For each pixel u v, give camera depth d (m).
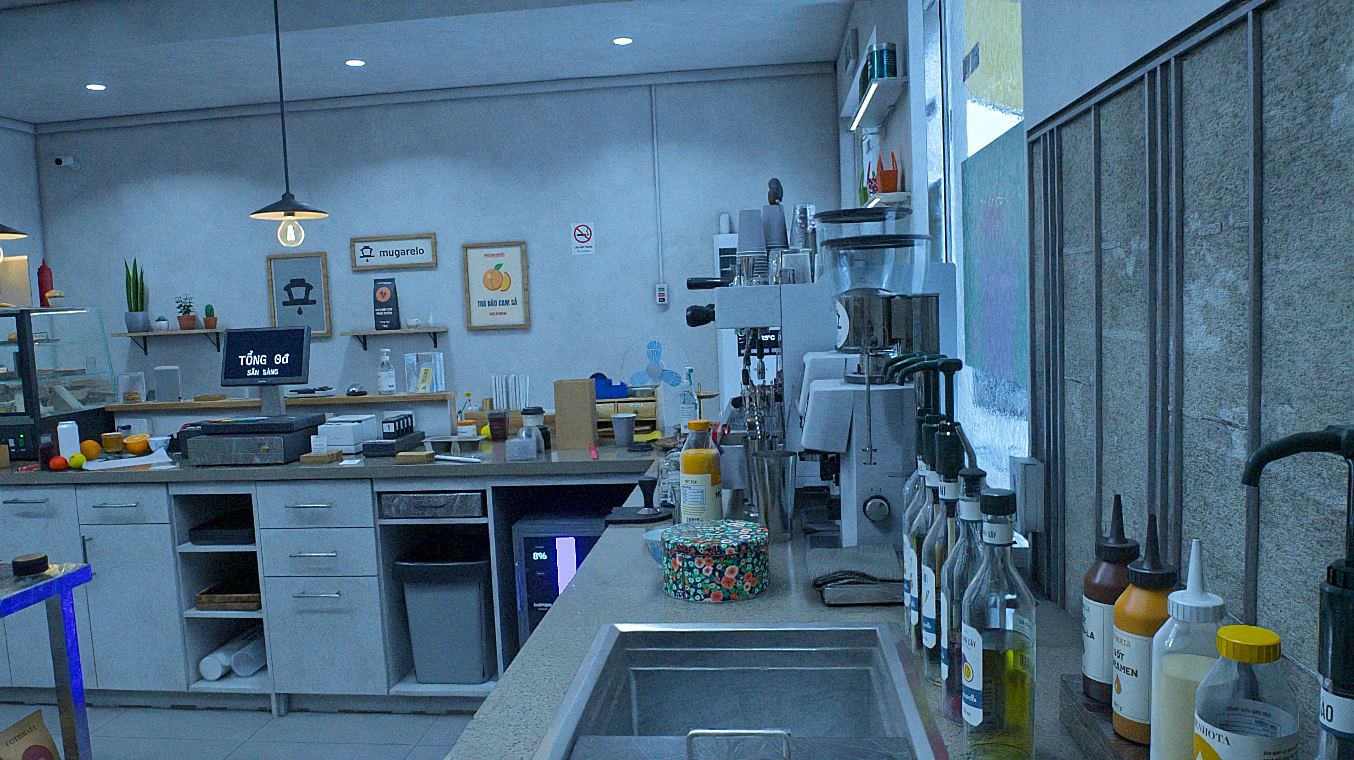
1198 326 0.960
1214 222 0.916
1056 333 1.452
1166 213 1.024
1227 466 0.906
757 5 3.764
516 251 5.945
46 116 5.989
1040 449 1.563
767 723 1.422
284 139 3.470
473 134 5.916
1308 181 0.748
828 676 1.405
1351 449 0.511
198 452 3.262
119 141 6.177
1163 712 0.813
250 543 3.274
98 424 3.913
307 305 6.128
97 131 6.187
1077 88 1.284
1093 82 1.219
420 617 3.236
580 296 5.939
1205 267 0.939
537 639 1.431
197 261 6.195
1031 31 1.492
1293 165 0.769
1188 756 0.798
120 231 6.235
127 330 6.296
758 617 1.487
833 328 2.157
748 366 2.933
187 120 6.093
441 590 3.214
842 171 5.597
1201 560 0.806
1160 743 0.818
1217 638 0.728
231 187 6.121
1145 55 1.049
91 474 3.252
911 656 1.297
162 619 3.296
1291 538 0.793
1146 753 0.883
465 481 3.125
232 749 3.046
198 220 6.167
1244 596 0.863
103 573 3.305
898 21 3.032
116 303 6.286
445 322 6.049
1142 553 1.128
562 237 5.916
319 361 6.166
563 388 3.304
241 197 6.120
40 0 3.855
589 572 1.780
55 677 2.028
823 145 5.692
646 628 1.447
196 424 3.543
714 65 5.601
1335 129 0.708
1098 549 1.003
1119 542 0.994
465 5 3.714
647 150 5.808
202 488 3.231
